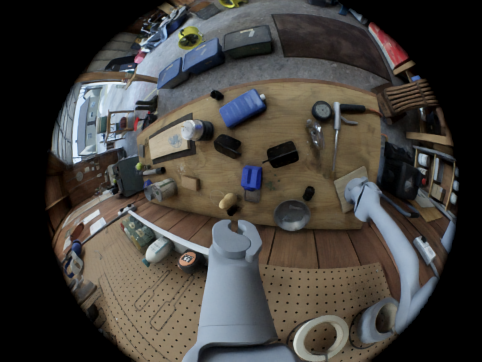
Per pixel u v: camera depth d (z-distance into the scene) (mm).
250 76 977
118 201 887
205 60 783
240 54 791
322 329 102
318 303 173
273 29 530
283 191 463
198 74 1078
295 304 187
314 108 290
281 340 103
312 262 324
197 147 503
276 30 533
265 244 435
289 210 481
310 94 297
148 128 562
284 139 390
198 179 554
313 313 151
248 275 99
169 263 300
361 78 545
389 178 350
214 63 914
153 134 558
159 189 524
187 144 488
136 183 1081
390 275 138
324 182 400
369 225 410
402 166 258
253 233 167
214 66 989
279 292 227
